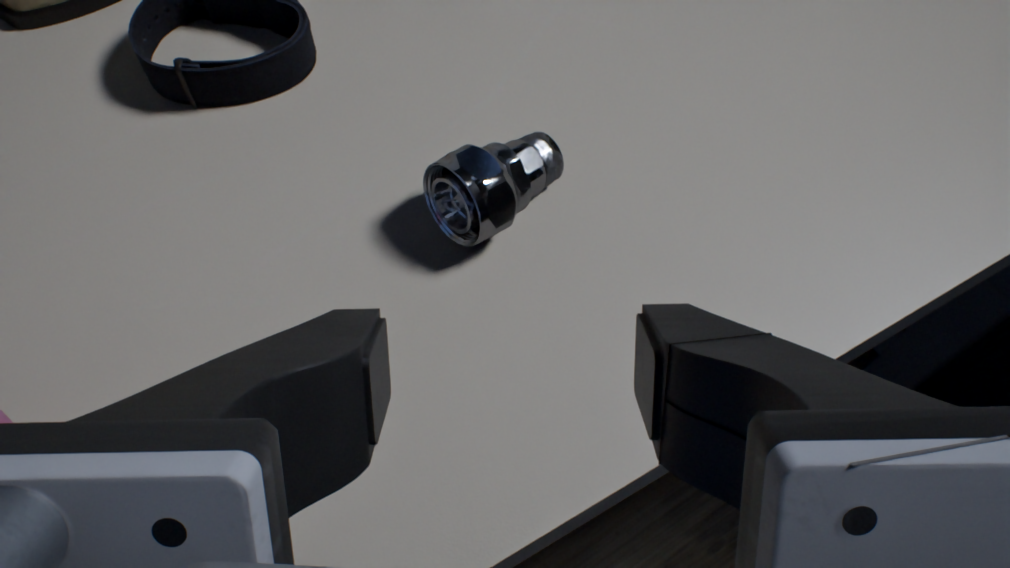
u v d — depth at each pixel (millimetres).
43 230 290
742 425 114
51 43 333
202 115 317
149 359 267
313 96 324
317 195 301
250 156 308
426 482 250
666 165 312
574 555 958
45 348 268
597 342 275
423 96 326
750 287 287
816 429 73
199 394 105
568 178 308
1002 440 70
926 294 288
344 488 248
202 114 318
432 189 281
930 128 325
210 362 117
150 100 320
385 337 141
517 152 284
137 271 283
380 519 244
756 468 74
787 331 279
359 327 132
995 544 70
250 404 108
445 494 248
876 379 107
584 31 346
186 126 314
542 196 304
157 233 290
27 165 303
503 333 275
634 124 322
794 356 116
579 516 253
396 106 323
